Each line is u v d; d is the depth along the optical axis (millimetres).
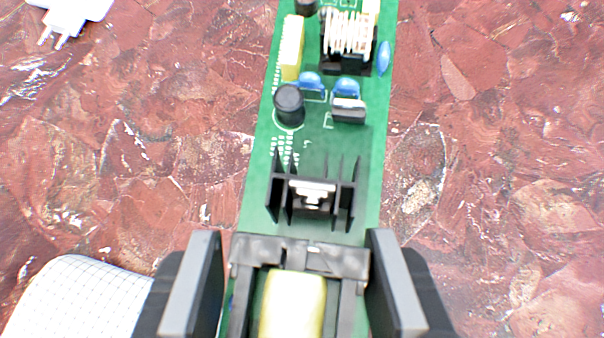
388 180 305
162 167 332
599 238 275
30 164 348
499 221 286
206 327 98
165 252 309
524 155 298
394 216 296
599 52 315
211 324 104
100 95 361
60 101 364
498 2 340
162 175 329
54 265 281
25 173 346
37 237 326
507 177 295
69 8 371
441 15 343
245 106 339
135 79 362
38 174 344
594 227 277
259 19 365
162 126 343
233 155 327
